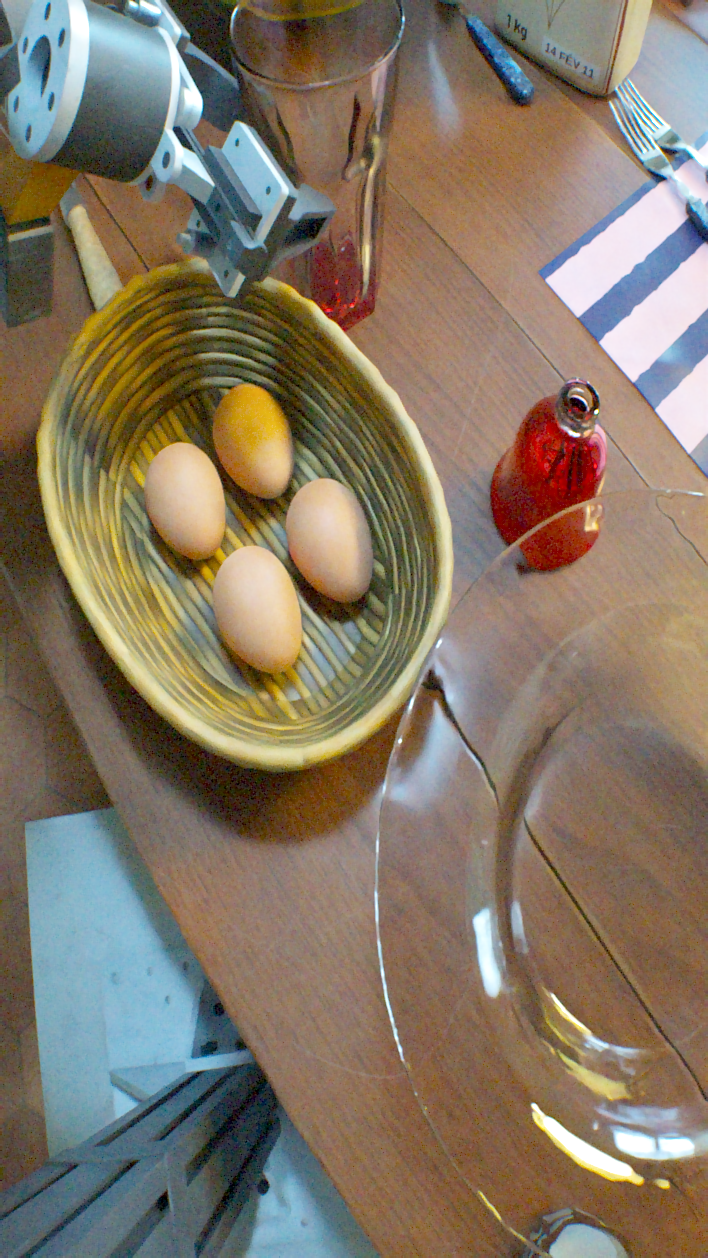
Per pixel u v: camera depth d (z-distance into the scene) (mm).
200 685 363
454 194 476
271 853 360
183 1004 595
